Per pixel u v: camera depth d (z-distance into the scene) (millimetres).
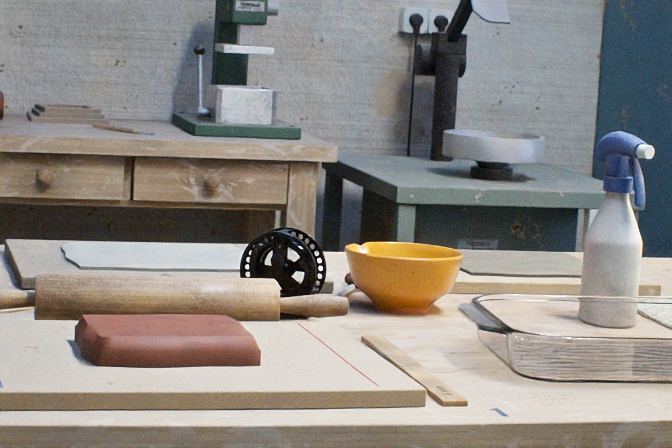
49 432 1409
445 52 4237
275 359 1641
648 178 4285
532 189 3727
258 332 1768
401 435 1489
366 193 4253
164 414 1469
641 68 4341
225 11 4019
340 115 4461
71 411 1457
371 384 1557
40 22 4231
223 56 4134
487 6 3835
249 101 3959
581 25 4595
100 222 4342
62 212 4314
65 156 3749
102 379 1510
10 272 2143
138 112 4327
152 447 1434
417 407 1551
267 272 1940
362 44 4449
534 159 3847
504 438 1514
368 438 1481
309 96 4433
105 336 1566
